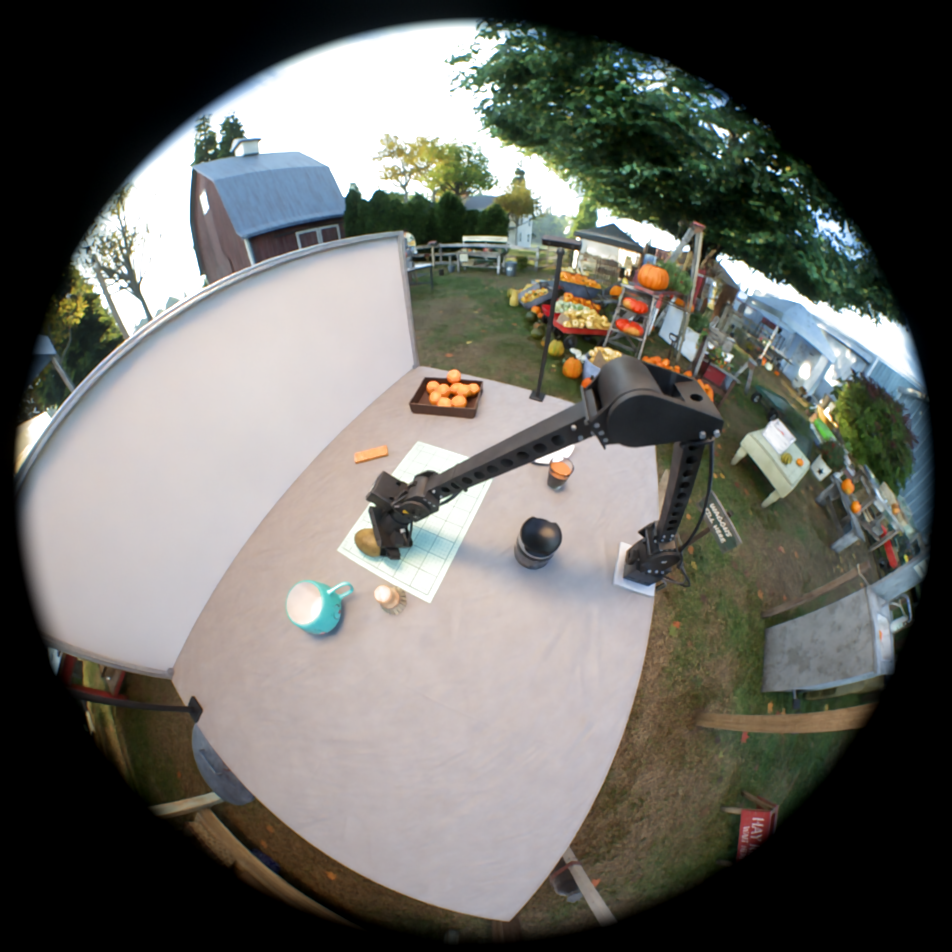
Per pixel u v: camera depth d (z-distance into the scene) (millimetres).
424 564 609
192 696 284
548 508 710
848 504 937
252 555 594
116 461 200
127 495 236
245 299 379
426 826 221
